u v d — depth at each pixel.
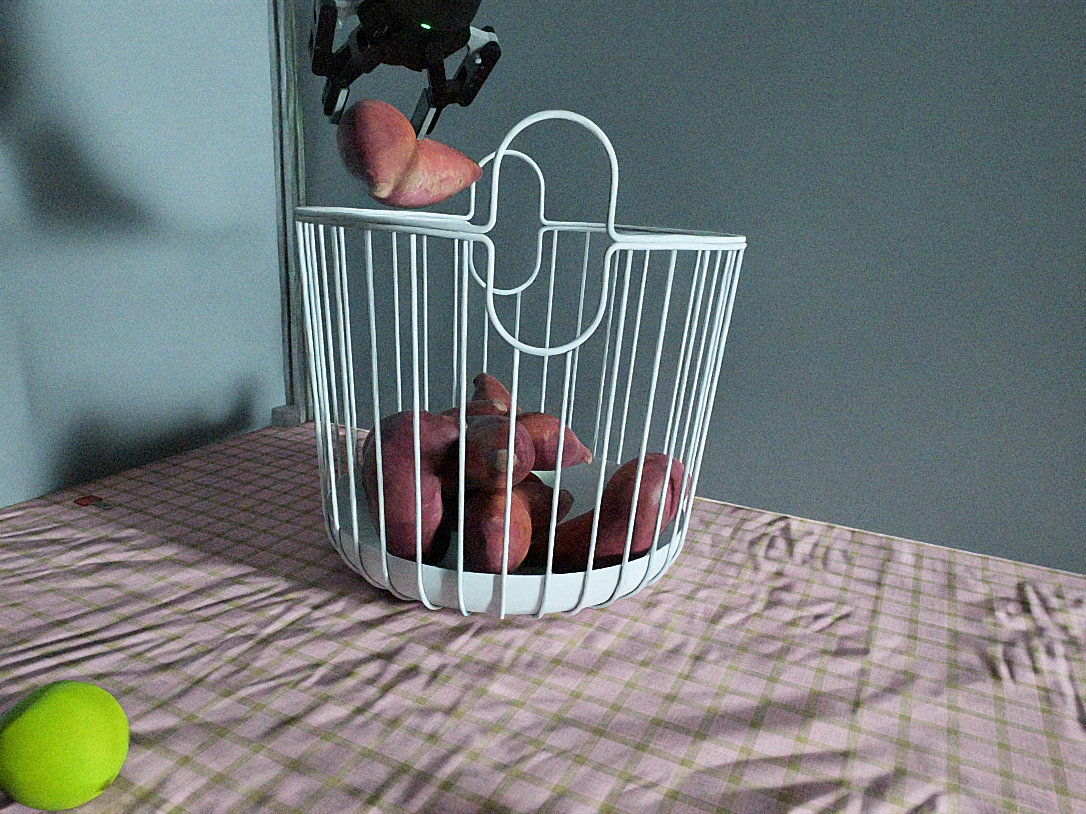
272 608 0.674
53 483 0.902
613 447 1.009
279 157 1.117
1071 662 0.641
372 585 0.720
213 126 1.023
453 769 0.493
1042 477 0.798
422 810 0.459
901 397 0.842
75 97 0.860
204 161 1.019
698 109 0.874
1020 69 0.736
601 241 0.958
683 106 0.881
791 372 0.889
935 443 0.837
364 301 1.140
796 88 0.825
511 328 1.039
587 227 0.899
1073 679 0.617
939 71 0.765
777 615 0.696
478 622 0.665
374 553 0.647
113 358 0.946
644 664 0.614
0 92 0.793
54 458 0.899
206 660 0.596
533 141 0.970
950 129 0.771
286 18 1.067
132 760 0.490
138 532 0.810
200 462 1.022
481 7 0.964
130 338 0.962
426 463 0.651
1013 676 0.618
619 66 0.904
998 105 0.750
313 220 0.596
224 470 0.997
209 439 1.093
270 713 0.539
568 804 0.468
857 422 0.868
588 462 0.853
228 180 1.057
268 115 1.101
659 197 0.914
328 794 0.468
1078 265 0.748
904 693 0.590
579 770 0.497
